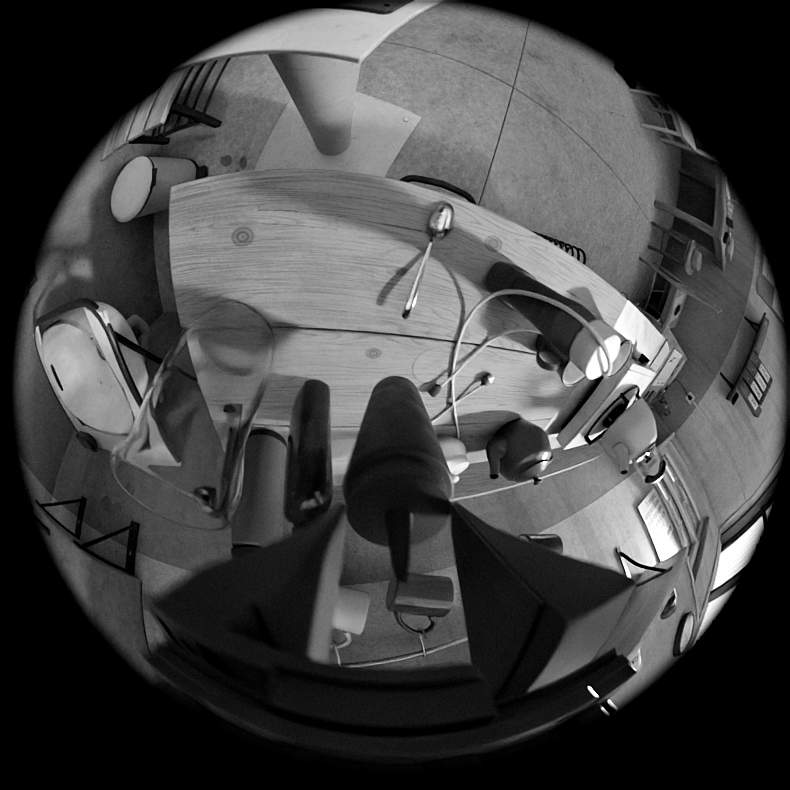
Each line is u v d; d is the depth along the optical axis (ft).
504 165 2.400
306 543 0.182
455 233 0.732
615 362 1.158
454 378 1.223
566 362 0.942
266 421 1.148
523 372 1.313
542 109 1.499
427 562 1.317
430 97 1.552
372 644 0.824
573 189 2.620
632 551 1.360
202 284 0.626
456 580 1.236
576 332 0.543
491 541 0.186
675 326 3.773
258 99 1.041
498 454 1.434
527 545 0.166
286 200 0.542
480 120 1.840
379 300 0.862
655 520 1.634
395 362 1.076
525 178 2.549
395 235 0.707
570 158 2.160
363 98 1.463
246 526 0.768
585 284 0.958
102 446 0.901
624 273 4.017
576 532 1.592
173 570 0.715
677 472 2.998
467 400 1.368
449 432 1.554
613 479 2.191
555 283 0.935
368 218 0.650
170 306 2.683
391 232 0.697
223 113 0.975
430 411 1.361
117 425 0.923
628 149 1.545
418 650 0.823
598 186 2.487
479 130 1.974
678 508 2.095
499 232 0.745
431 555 1.360
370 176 0.552
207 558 0.909
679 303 3.106
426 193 0.619
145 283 1.992
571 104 1.210
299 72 0.294
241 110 1.078
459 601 1.117
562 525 1.649
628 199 2.554
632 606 0.691
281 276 0.711
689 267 2.345
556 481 2.047
